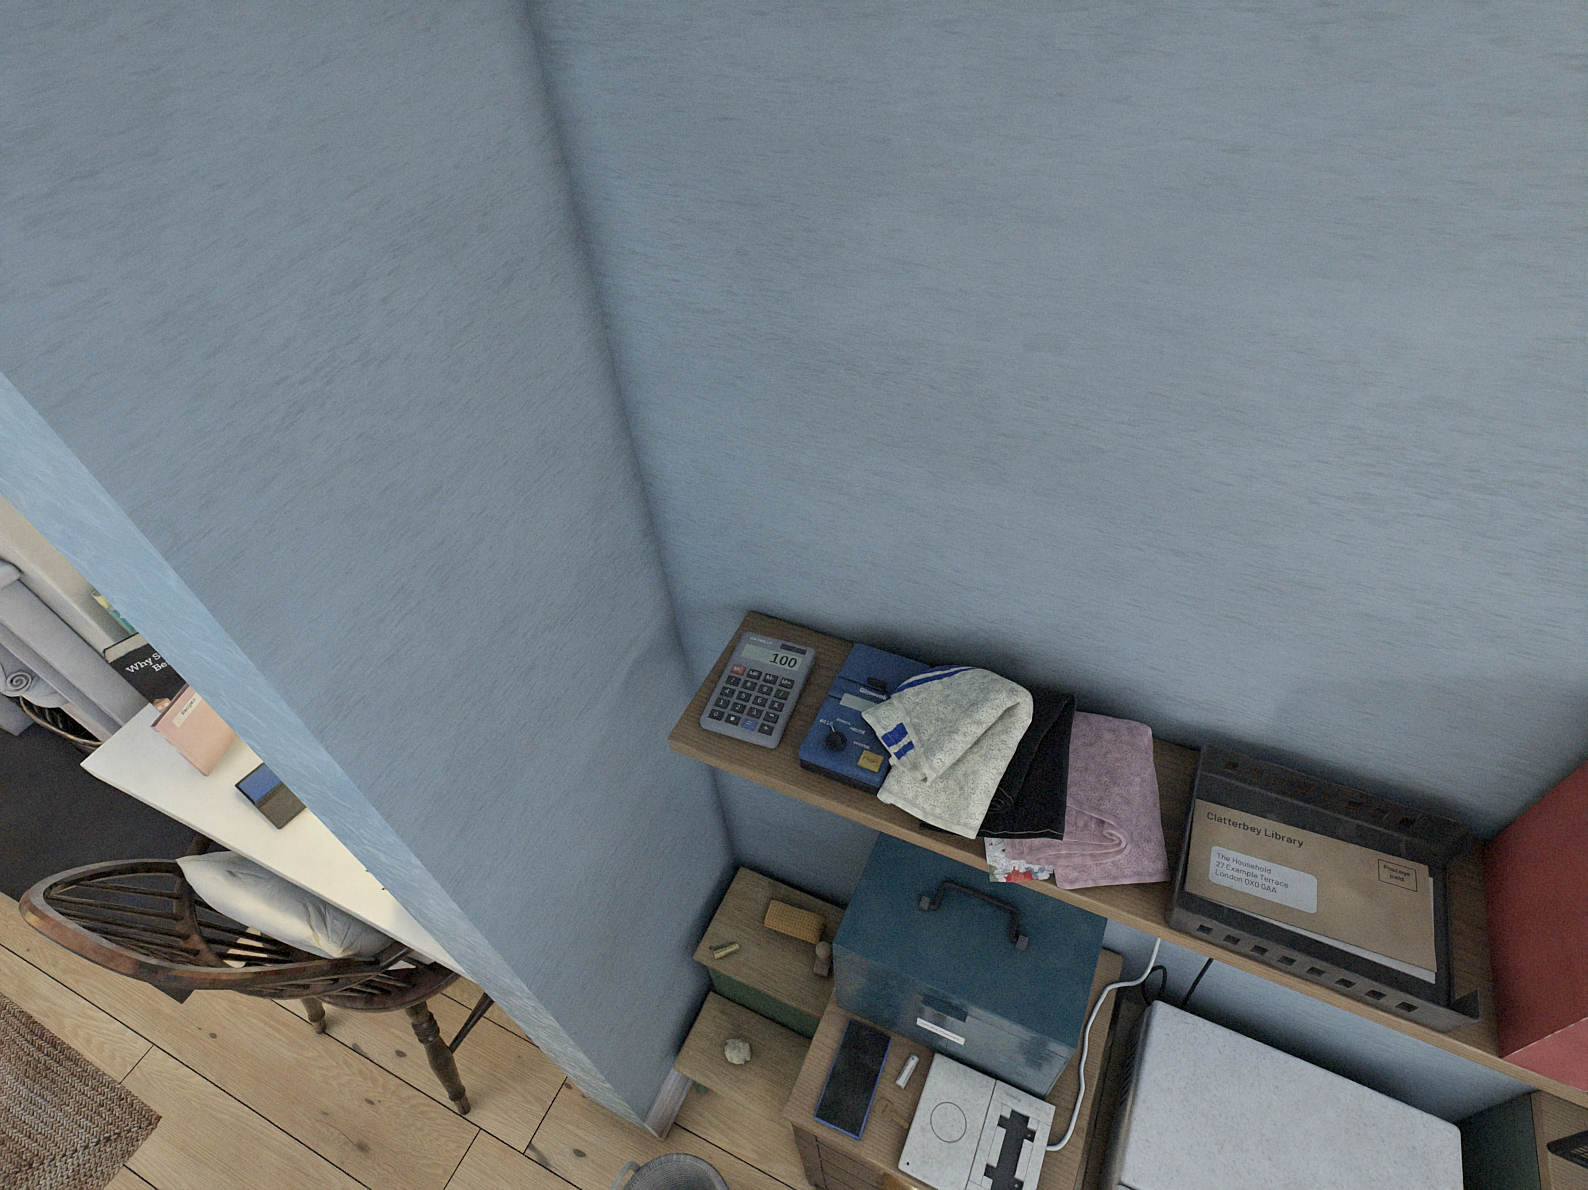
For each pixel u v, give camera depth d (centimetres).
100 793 257.3
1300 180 56.5
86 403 50.3
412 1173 187.2
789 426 91.8
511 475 86.1
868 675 104.3
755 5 63.6
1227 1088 123.1
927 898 120.1
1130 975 145.3
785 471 96.8
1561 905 74.1
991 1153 121.3
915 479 89.3
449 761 89.6
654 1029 169.8
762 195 74.2
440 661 84.2
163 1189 189.0
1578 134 49.6
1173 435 73.2
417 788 86.2
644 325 90.6
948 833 92.7
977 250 69.4
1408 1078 129.4
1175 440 73.4
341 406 65.9
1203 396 69.6
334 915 154.6
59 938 123.2
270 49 54.1
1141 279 65.3
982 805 88.3
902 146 66.2
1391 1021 79.7
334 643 71.7
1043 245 66.8
